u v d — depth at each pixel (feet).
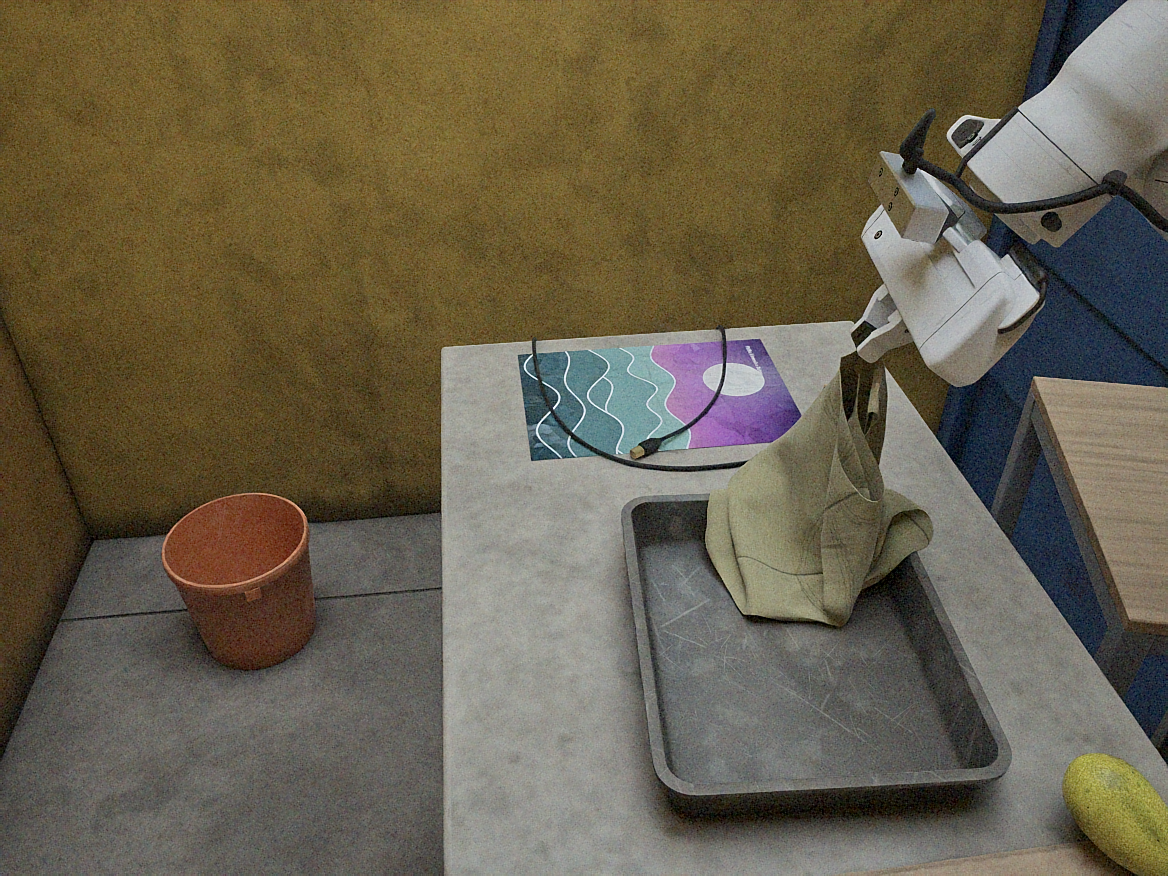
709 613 2.596
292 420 6.650
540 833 2.082
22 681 5.857
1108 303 5.485
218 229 5.786
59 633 6.306
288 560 5.693
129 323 6.073
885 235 2.430
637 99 5.636
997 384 6.886
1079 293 5.796
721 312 6.561
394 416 6.734
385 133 5.574
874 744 2.248
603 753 2.250
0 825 5.156
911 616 2.504
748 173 5.992
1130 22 1.880
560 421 3.330
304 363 6.399
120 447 6.607
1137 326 5.250
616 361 3.683
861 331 2.379
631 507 2.726
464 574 2.742
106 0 4.978
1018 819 2.098
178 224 5.737
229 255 5.892
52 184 5.502
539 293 6.308
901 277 2.286
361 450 6.869
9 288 5.836
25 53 5.076
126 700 5.858
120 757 5.520
